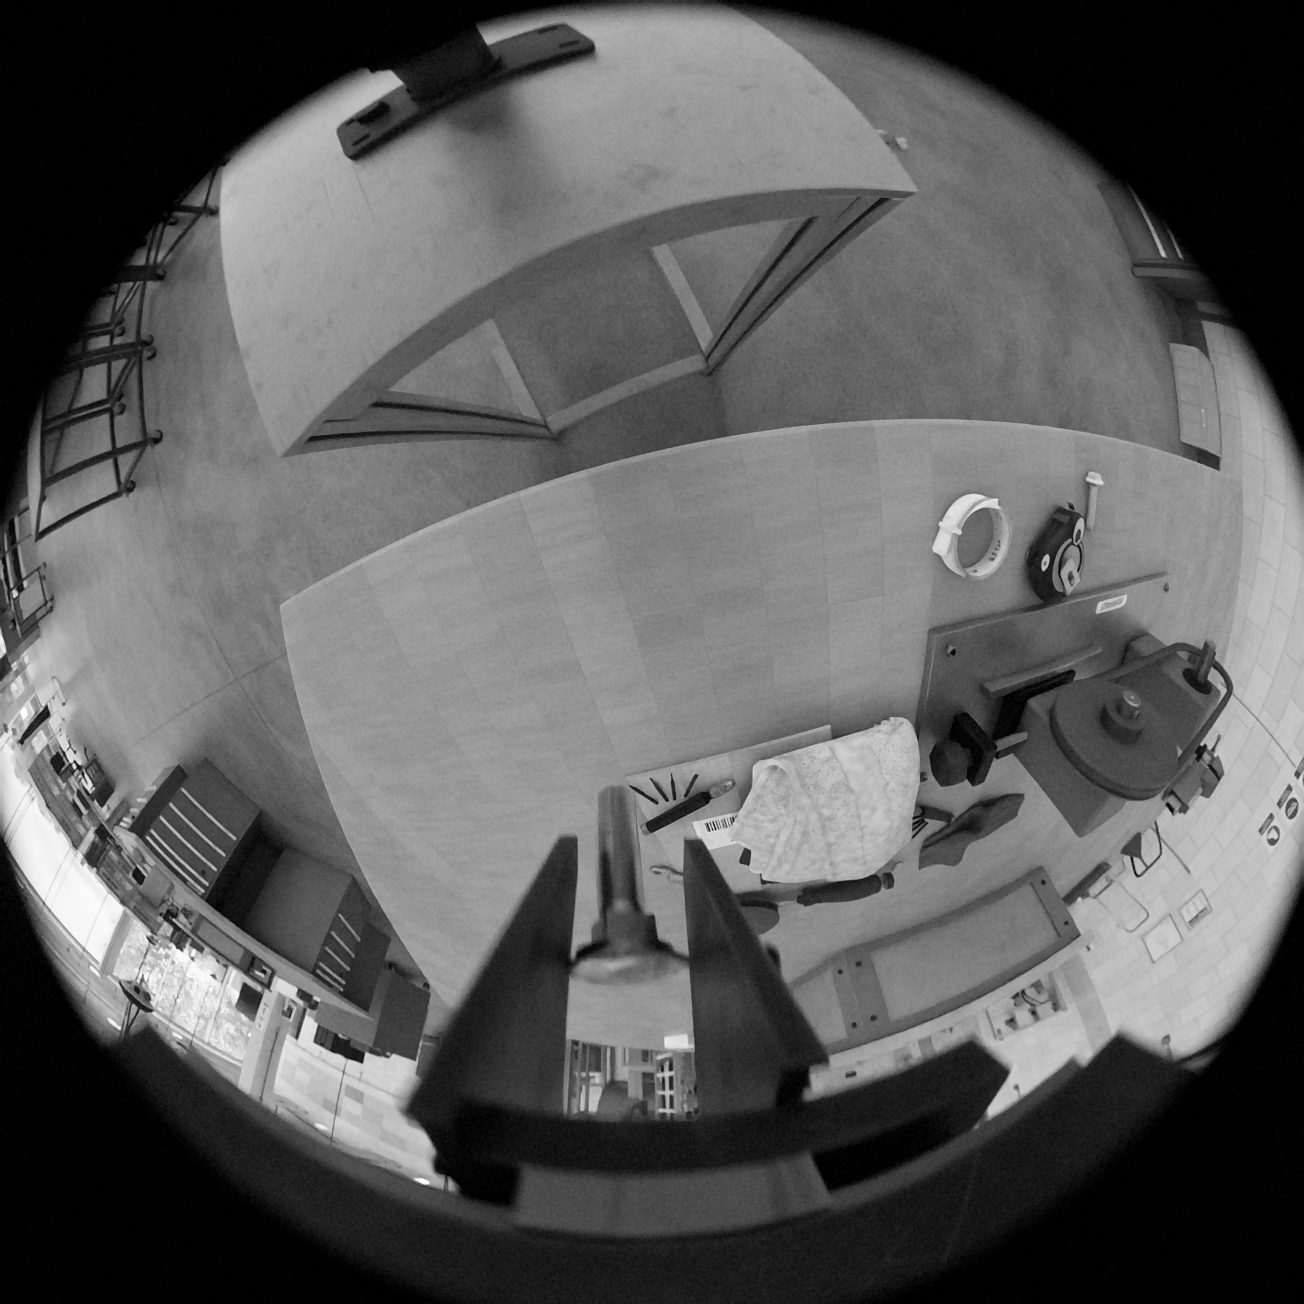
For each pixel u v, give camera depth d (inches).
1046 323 23.26
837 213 5.37
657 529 8.68
